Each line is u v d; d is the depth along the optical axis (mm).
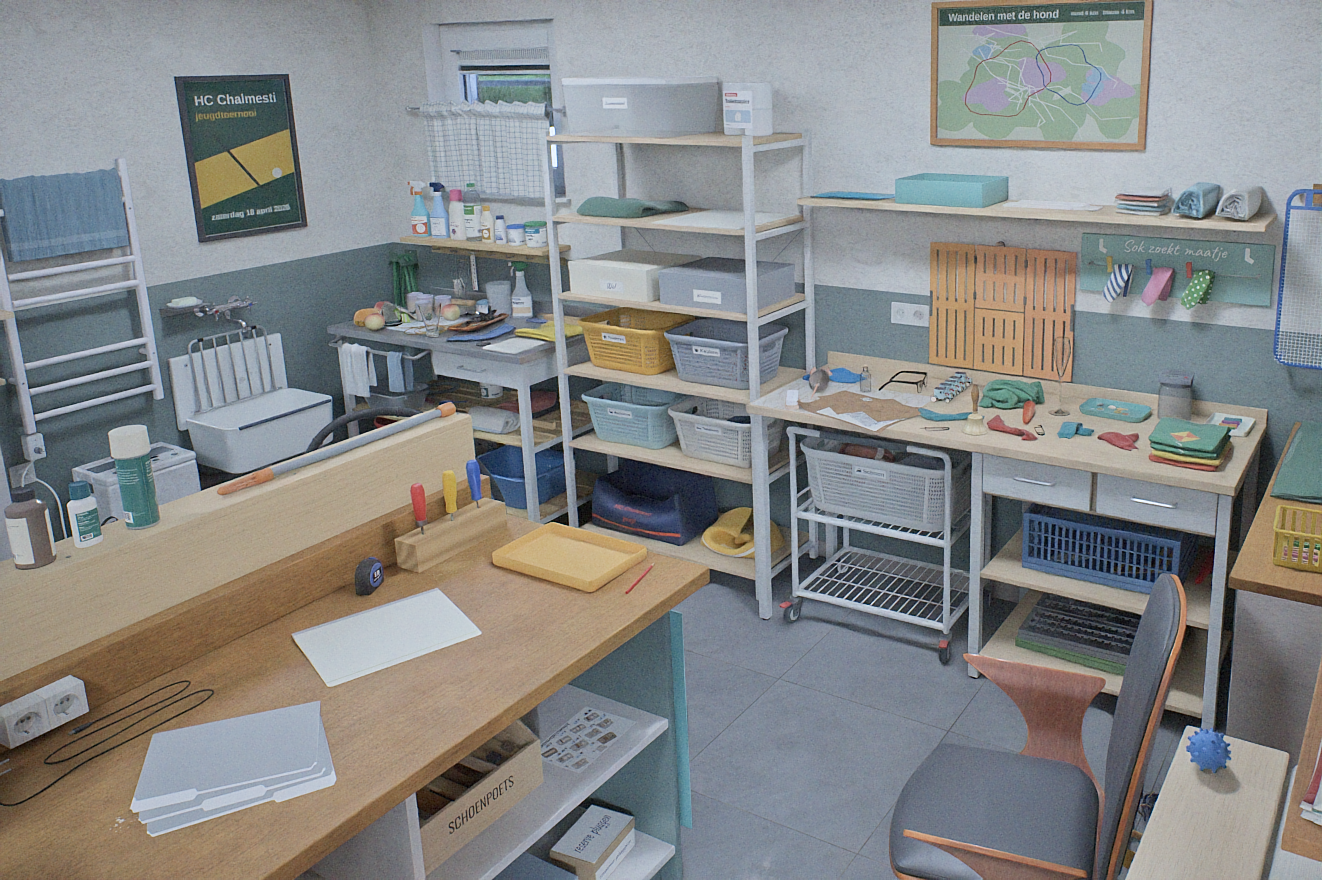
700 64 4285
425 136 5132
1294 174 3307
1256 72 3300
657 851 2636
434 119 4994
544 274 4940
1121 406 3666
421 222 5093
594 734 2517
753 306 3857
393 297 5442
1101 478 3218
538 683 2030
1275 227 3366
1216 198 3379
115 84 4206
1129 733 2004
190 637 2118
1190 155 3445
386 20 5098
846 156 4051
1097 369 3745
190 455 4276
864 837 2867
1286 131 3293
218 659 2130
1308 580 2419
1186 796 1653
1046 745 2509
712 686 3568
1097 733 3290
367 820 1708
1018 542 3698
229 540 2217
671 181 4475
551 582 2424
